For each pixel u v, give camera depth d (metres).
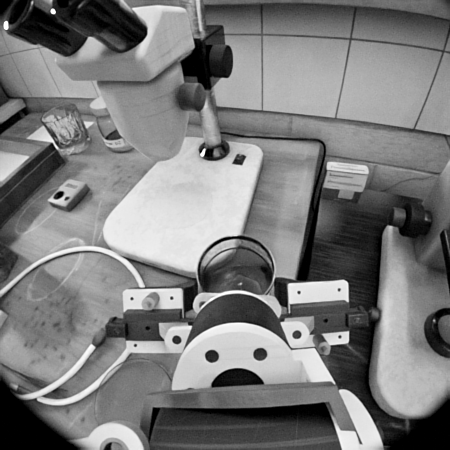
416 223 0.354
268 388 0.058
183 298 0.183
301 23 0.399
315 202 0.691
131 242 0.354
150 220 0.379
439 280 0.357
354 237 0.483
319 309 0.169
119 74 0.203
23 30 0.152
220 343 0.102
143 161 0.534
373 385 0.294
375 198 0.545
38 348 0.286
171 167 0.462
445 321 0.303
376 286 0.413
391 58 0.389
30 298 0.335
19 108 0.760
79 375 0.265
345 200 0.541
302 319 0.163
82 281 0.351
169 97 0.243
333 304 0.169
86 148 0.590
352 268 0.440
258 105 0.535
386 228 0.446
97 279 0.352
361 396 0.308
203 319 0.127
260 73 0.484
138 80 0.205
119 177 0.504
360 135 0.513
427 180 0.529
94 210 0.447
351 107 0.473
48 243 0.402
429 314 0.326
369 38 0.380
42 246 0.399
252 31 0.433
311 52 0.427
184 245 0.344
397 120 0.459
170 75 0.234
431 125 0.441
